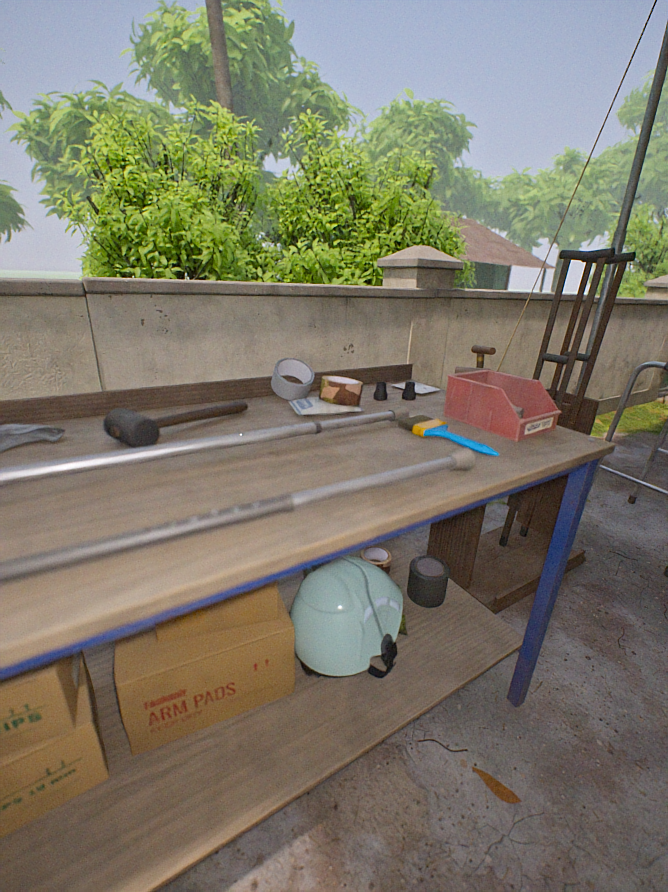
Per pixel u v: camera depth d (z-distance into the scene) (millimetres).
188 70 10713
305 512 550
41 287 1374
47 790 681
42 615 367
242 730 842
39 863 634
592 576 1677
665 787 958
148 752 795
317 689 935
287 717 871
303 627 851
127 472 640
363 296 2059
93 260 3669
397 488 624
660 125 16905
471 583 1557
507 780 965
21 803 661
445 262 2240
